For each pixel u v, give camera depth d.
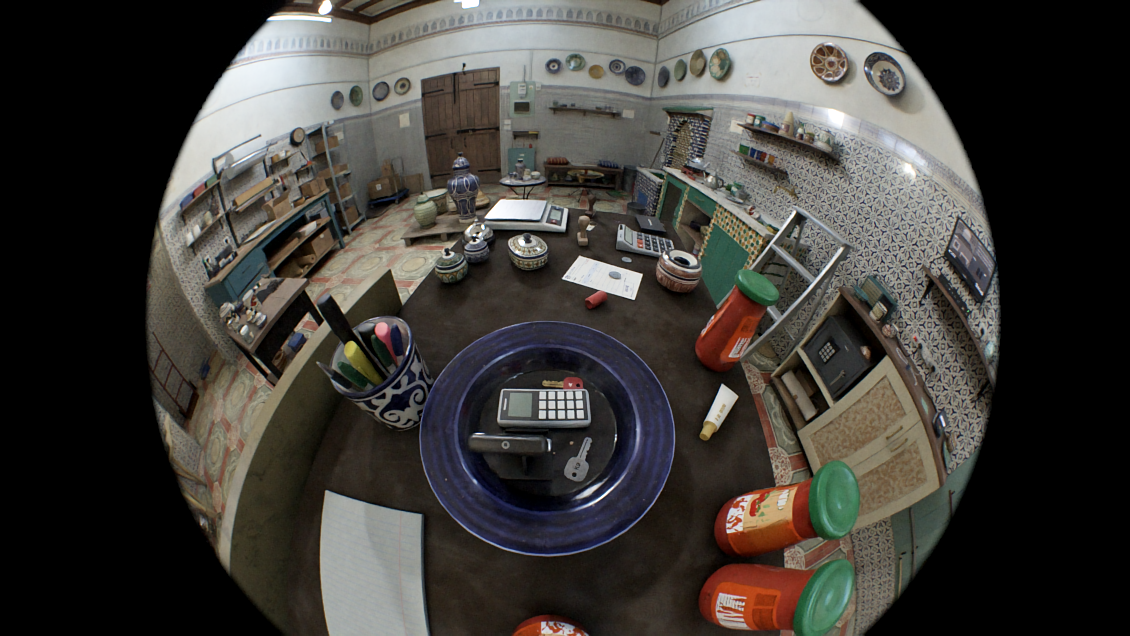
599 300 0.432
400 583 0.120
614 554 0.182
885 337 0.577
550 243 0.605
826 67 0.485
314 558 0.095
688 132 2.520
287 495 0.136
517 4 1.886
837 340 0.892
